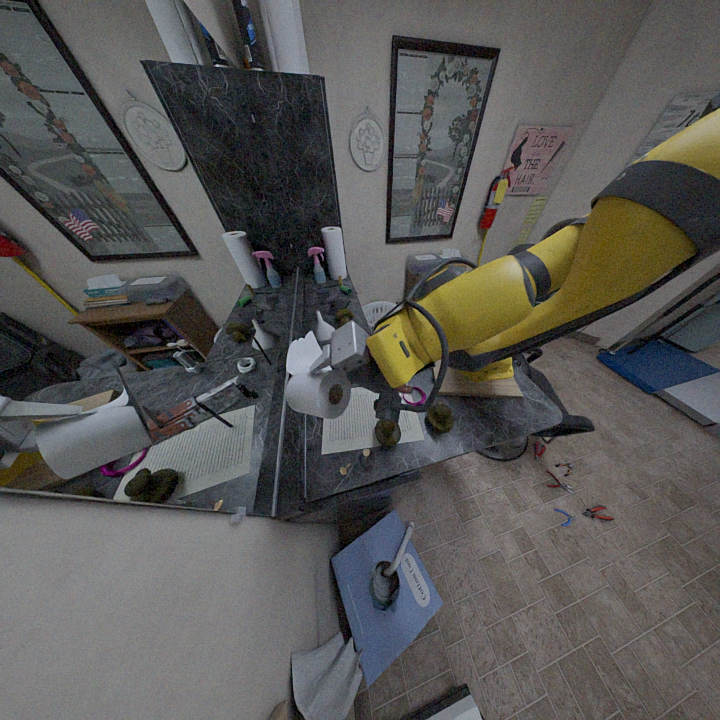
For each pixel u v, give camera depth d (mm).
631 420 1564
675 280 1607
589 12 1084
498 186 1506
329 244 1087
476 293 193
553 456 1373
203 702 195
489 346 294
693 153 150
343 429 560
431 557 1024
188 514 218
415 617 629
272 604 338
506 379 667
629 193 174
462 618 888
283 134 854
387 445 494
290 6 682
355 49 981
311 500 444
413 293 241
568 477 1283
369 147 1241
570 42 1145
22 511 115
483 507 1171
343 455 511
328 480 471
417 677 787
